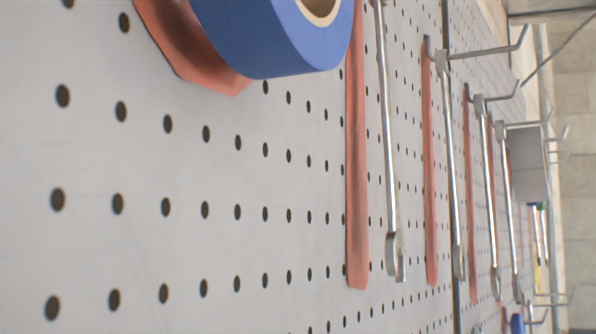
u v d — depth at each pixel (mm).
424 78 618
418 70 601
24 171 175
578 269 3584
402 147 532
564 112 3718
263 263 298
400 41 548
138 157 220
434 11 685
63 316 185
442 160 673
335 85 399
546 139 1163
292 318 322
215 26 230
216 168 266
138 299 215
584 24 1552
